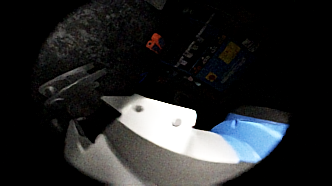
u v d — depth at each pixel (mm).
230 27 247
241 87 1145
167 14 132
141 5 59
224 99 1498
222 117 1296
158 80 867
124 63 186
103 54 103
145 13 86
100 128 238
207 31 293
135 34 129
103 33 68
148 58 306
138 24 106
